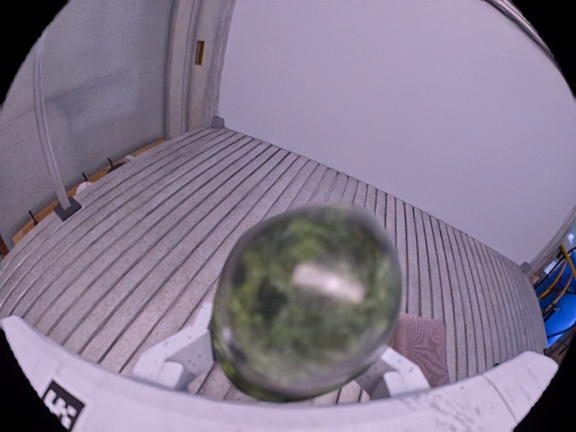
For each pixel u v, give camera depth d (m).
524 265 0.672
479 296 0.517
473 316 0.460
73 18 0.371
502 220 0.655
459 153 0.614
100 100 0.749
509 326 0.449
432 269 0.555
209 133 0.815
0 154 0.344
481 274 0.592
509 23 0.299
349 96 0.656
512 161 0.539
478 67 0.447
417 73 0.539
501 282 0.588
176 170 0.599
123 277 0.354
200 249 0.436
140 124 1.057
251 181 0.641
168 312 0.338
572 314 0.611
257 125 0.824
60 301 0.262
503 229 0.669
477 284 0.552
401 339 0.331
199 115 1.173
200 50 0.963
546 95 0.358
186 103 1.140
